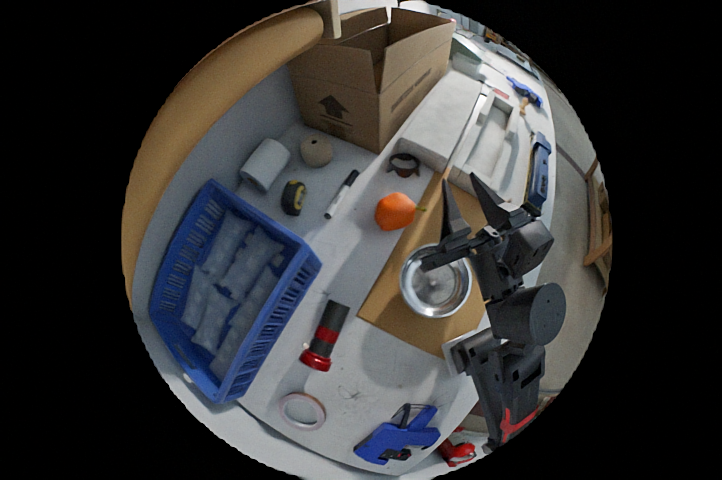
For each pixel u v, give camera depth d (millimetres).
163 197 378
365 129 562
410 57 424
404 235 567
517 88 720
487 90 738
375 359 487
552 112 1984
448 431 414
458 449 537
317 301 529
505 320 221
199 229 500
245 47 167
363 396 461
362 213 587
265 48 194
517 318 197
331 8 198
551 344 1228
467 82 654
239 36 147
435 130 576
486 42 991
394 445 377
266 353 471
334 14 220
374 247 561
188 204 473
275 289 388
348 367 483
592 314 1219
